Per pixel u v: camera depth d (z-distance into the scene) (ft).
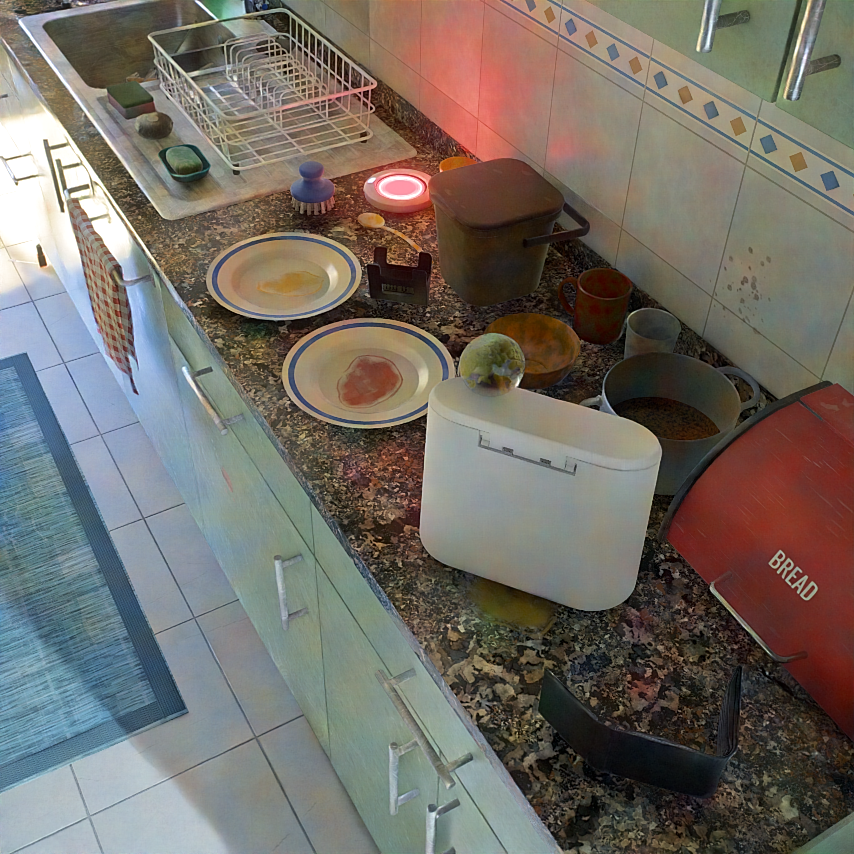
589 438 3.420
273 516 5.306
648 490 3.463
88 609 7.346
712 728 3.493
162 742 6.602
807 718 3.528
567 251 5.526
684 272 4.770
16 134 9.036
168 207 5.864
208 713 6.763
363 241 5.658
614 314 4.893
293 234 5.574
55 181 7.150
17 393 9.034
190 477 7.069
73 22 7.924
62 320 9.833
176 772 6.452
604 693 3.586
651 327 4.782
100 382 9.180
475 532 3.762
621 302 4.859
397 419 4.508
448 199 4.975
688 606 3.870
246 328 5.066
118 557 7.701
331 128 6.632
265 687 6.916
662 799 3.301
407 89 6.510
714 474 3.872
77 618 7.286
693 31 2.831
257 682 6.944
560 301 5.094
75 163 6.835
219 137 6.093
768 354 4.465
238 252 5.451
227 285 5.243
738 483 3.798
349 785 5.864
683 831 3.224
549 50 5.103
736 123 4.182
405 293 5.192
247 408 5.033
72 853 6.060
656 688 3.604
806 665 3.544
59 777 6.410
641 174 4.806
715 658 3.701
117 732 6.630
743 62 2.712
